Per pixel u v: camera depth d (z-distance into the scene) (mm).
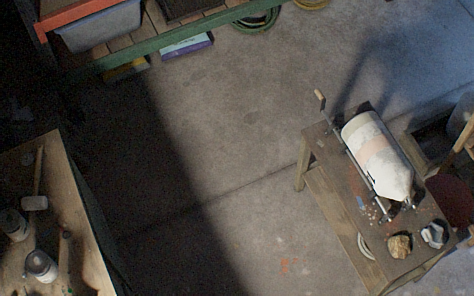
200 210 3254
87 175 3378
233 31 3923
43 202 2249
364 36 3887
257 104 3612
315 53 3814
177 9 3405
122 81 3727
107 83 3660
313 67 3754
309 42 3863
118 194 3312
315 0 4066
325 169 2635
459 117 3205
